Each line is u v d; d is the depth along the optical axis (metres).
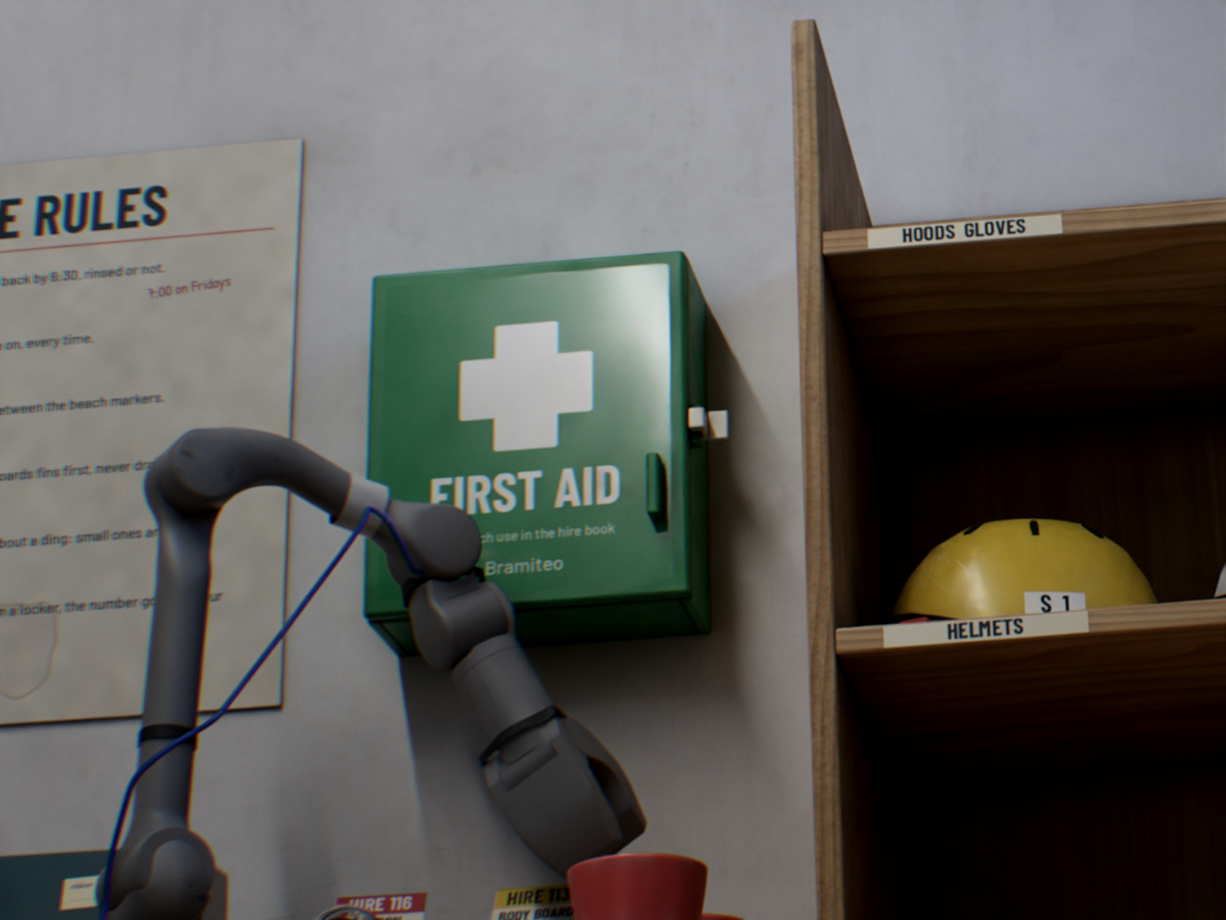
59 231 2.976
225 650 2.802
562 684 2.785
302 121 3.020
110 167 3.002
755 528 2.838
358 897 2.635
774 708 2.770
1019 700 2.493
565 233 2.962
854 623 2.492
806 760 2.751
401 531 2.597
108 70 3.051
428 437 2.753
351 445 2.883
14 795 2.759
